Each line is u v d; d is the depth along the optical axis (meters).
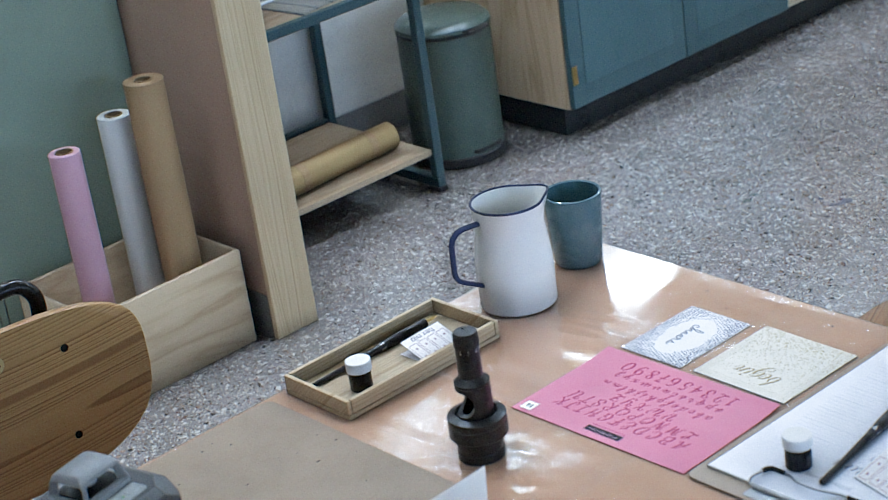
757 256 4.032
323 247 4.398
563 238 2.290
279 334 3.968
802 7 5.434
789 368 2.003
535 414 1.987
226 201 3.928
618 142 4.764
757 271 3.964
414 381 2.085
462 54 4.627
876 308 2.647
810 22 5.438
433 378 2.097
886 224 4.093
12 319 3.947
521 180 4.616
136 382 2.349
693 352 2.067
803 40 5.299
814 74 5.030
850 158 4.462
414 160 4.544
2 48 3.789
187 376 3.871
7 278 3.916
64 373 2.299
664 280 2.249
